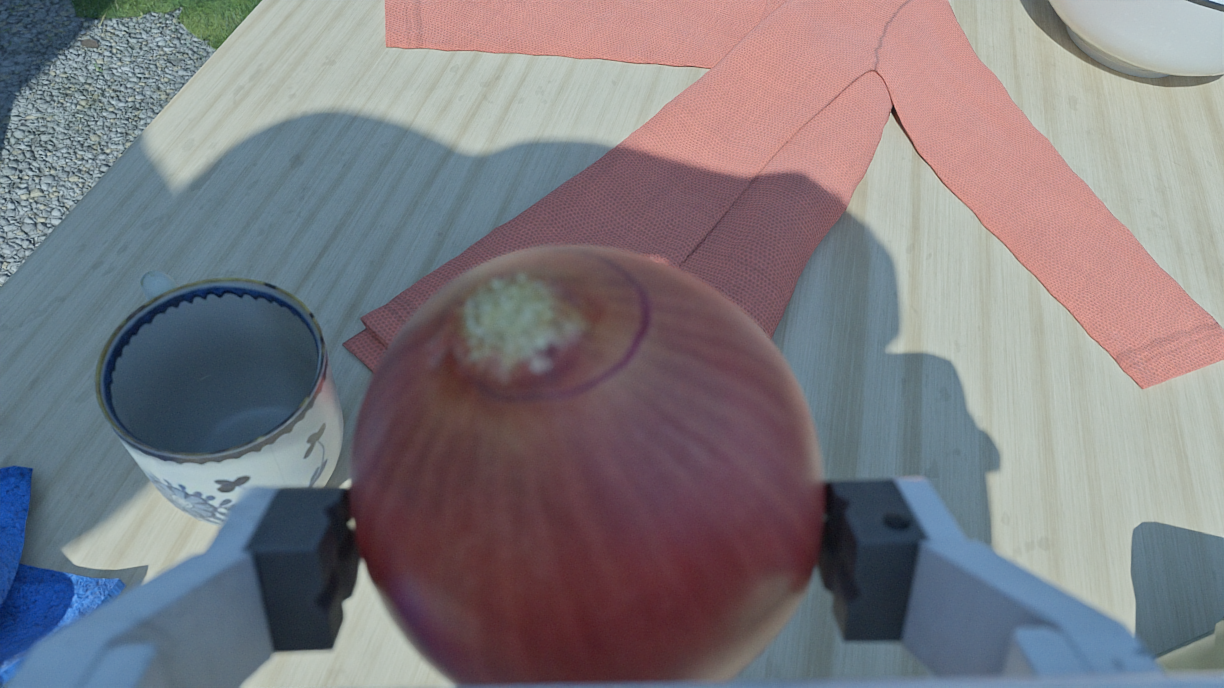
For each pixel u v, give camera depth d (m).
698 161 0.423
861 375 0.366
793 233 0.382
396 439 0.102
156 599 0.100
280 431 0.242
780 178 0.403
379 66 0.447
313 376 0.299
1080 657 0.092
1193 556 0.334
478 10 0.482
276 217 0.379
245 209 0.379
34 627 0.261
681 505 0.098
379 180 0.399
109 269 0.352
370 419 0.109
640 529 0.096
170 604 0.100
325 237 0.376
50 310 0.337
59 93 1.485
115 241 0.361
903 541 0.112
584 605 0.098
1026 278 0.413
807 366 0.366
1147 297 0.412
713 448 0.100
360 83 0.438
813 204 0.395
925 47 0.501
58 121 1.446
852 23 0.499
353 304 0.356
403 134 0.420
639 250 0.384
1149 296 0.412
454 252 0.379
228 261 0.362
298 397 0.311
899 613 0.117
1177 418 0.373
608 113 0.447
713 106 0.445
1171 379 0.386
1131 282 0.416
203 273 0.356
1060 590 0.102
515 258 0.111
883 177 0.444
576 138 0.433
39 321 0.334
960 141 0.465
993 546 0.326
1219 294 0.423
